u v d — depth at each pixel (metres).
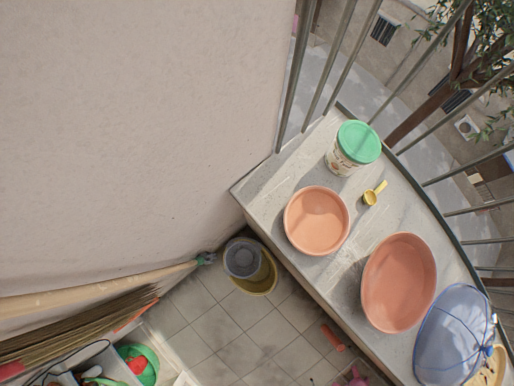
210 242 0.812
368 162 0.306
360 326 0.317
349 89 5.531
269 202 0.395
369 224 0.376
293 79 0.211
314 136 0.435
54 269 0.155
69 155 0.098
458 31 1.219
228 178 0.366
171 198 0.263
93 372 0.625
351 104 5.346
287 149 0.426
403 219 0.375
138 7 0.063
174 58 0.106
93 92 0.083
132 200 0.195
